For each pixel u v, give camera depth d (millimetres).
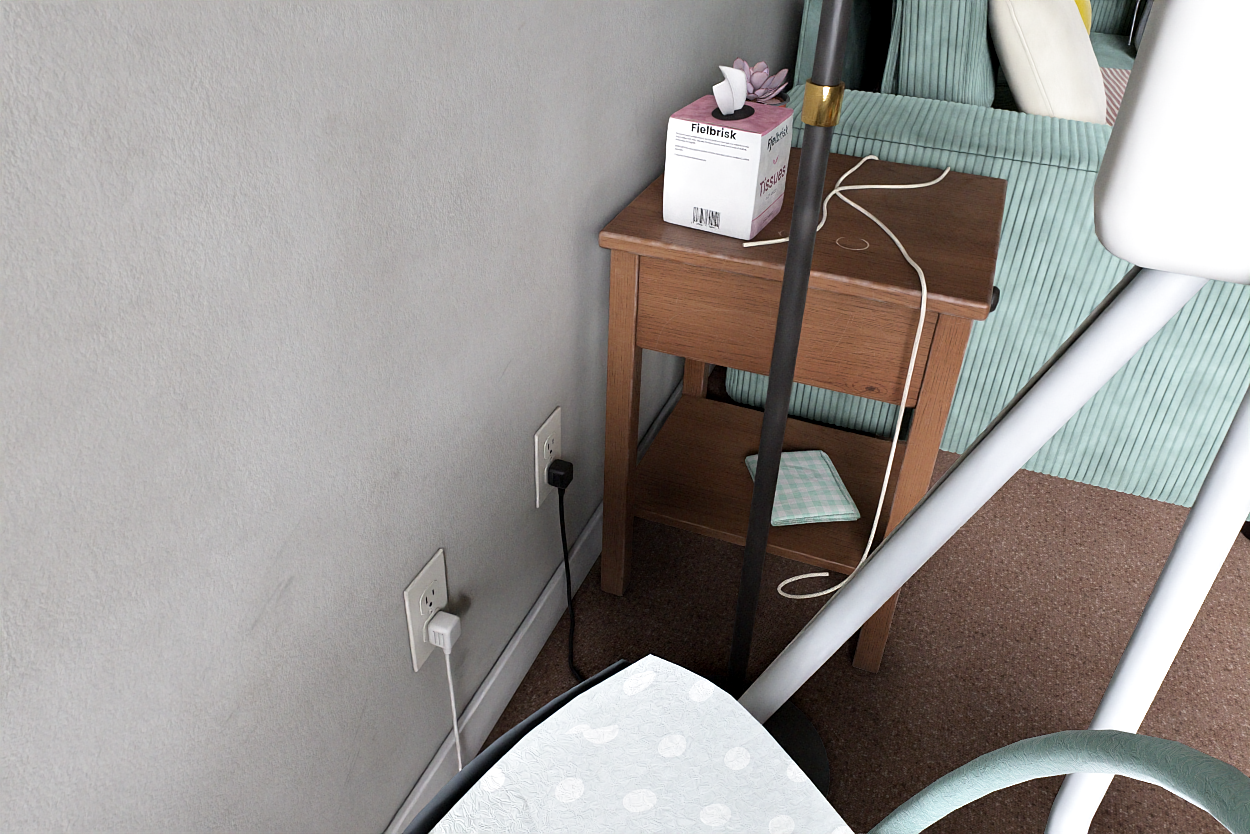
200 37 527
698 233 1101
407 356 819
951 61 1559
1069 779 539
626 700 450
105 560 551
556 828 447
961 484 534
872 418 1645
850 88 2427
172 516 594
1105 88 2218
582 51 1015
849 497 1379
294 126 616
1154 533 1588
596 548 1463
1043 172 1346
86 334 502
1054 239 1379
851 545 1312
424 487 905
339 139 663
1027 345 1476
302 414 696
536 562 1254
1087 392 476
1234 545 1570
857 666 1315
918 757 1200
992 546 1544
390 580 884
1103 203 426
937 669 1322
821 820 519
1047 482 1695
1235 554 1551
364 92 677
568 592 1351
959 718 1253
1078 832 546
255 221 603
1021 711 1267
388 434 819
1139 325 448
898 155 1404
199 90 535
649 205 1168
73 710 553
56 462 503
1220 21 364
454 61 780
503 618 1187
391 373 800
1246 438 403
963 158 1377
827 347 1086
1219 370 1389
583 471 1353
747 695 707
